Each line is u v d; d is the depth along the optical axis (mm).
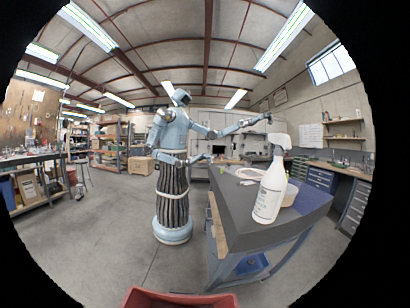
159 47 2360
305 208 187
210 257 552
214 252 603
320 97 922
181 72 3935
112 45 1033
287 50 1270
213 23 1336
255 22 901
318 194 219
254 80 3673
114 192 1840
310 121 1439
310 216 156
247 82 4001
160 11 961
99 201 1381
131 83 4575
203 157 812
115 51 1892
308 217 157
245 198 367
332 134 759
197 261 636
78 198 1145
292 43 892
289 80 1826
